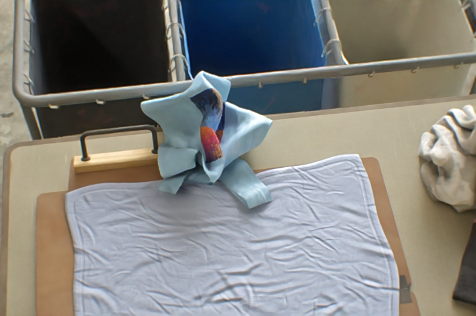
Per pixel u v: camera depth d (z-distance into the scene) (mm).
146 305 1326
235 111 1500
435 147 1440
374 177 1463
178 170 1417
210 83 1501
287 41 2123
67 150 1506
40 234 1399
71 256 1376
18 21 1714
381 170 1482
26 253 1388
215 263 1368
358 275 1355
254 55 2178
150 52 2121
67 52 2070
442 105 1565
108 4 1970
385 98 1774
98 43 2067
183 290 1340
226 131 1497
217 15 2047
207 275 1355
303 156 1499
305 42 1905
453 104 1567
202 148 1464
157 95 1626
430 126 1537
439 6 1917
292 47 2112
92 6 1967
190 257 1374
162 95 1678
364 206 1428
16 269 1371
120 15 2005
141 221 1413
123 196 1440
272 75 1633
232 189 1443
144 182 1456
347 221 1412
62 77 2112
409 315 1317
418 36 2084
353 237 1395
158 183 1455
